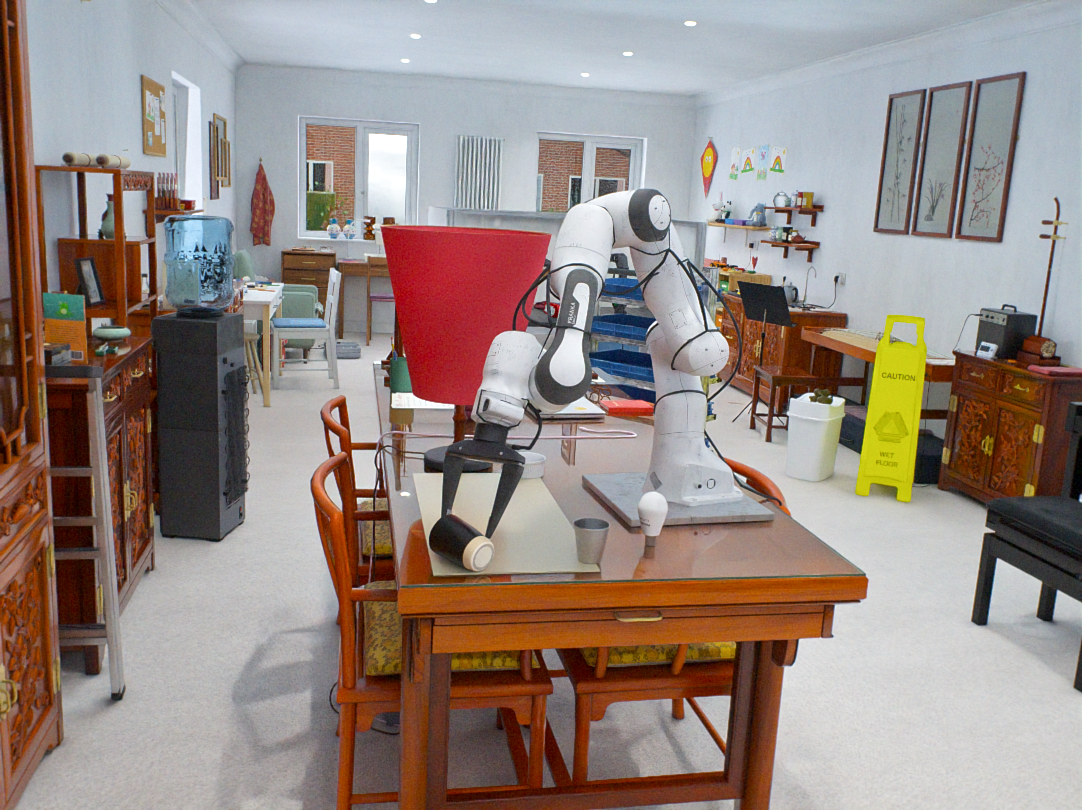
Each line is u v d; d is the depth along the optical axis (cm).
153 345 393.3
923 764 269.2
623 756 265.5
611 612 174.8
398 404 300.7
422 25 675.2
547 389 169.8
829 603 180.2
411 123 999.2
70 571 287.3
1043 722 295.3
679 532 199.0
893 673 321.8
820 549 193.2
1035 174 521.9
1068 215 497.5
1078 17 489.6
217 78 827.9
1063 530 323.3
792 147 811.0
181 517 406.4
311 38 761.6
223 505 407.5
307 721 274.7
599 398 329.4
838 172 733.7
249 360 684.1
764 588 176.3
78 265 361.8
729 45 692.0
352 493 253.7
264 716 276.2
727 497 213.8
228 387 404.1
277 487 484.8
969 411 516.8
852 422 622.3
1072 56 496.0
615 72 869.3
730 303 814.4
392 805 239.2
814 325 712.6
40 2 359.6
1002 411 490.8
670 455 211.2
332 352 722.2
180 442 399.9
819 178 763.5
